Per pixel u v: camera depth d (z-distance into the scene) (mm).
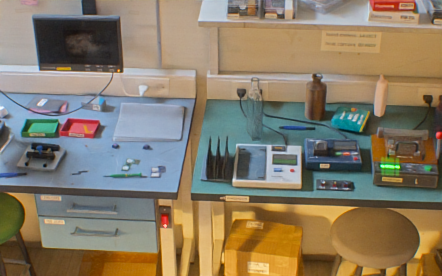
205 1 2683
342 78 2914
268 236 3039
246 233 3052
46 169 2608
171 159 2665
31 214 3391
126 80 2960
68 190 2548
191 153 3118
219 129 2812
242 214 3309
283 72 2958
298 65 2938
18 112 2914
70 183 2559
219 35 2899
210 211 2575
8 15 2917
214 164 2626
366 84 2901
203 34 2902
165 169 2619
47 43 2734
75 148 2721
